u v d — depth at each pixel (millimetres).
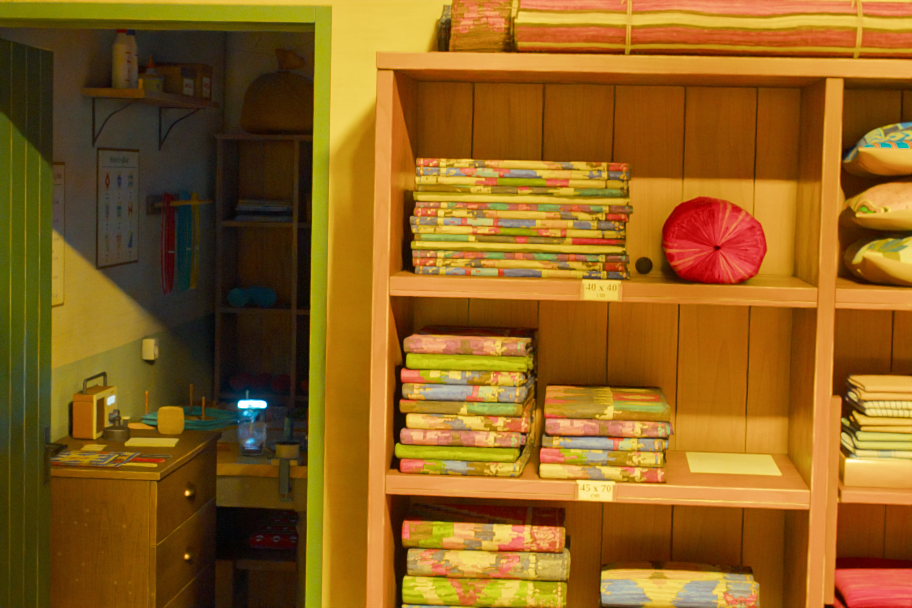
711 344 3607
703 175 3585
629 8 3175
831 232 3150
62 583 5027
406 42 3626
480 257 3295
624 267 3270
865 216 3175
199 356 7413
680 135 3583
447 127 3621
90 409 5507
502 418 3245
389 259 3221
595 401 3298
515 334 3423
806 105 3436
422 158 3630
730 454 3580
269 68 7728
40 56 4619
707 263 3187
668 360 3617
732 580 3397
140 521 4995
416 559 3325
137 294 6404
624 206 3269
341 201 3661
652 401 3328
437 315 3650
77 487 5004
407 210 3486
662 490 3210
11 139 4386
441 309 3648
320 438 3702
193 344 7299
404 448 3260
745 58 3130
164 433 5674
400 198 3364
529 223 3277
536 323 3634
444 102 3618
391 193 3223
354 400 3687
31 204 4570
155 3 3667
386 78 3196
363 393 3684
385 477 3252
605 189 3273
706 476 3314
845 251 3480
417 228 3298
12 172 4400
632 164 3595
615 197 3269
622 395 3409
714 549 3636
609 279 3278
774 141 3569
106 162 5948
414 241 3305
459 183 3289
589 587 3663
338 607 3721
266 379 7632
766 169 3574
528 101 3604
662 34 3169
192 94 6387
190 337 7242
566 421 3226
